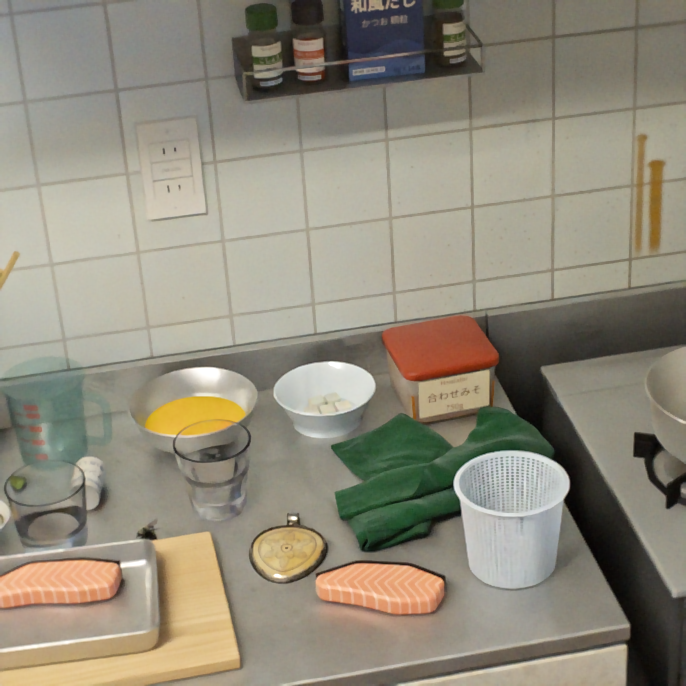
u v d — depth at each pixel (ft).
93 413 6.436
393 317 6.549
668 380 5.882
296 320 6.471
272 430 6.275
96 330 6.324
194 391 6.332
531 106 6.218
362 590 5.282
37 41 5.733
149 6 5.750
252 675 5.054
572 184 6.413
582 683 5.243
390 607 5.249
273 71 5.669
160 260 6.233
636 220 6.543
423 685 5.117
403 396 6.265
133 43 5.803
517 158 6.313
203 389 6.331
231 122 6.018
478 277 6.534
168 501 5.901
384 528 5.553
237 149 6.074
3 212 6.017
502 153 6.290
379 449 6.060
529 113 6.230
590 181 6.422
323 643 5.167
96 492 5.838
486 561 5.317
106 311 6.293
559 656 5.179
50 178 5.988
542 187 6.394
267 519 5.769
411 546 5.583
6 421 6.379
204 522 5.775
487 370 6.177
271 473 6.019
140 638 5.046
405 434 6.046
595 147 6.354
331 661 5.090
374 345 6.532
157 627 5.059
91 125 5.921
